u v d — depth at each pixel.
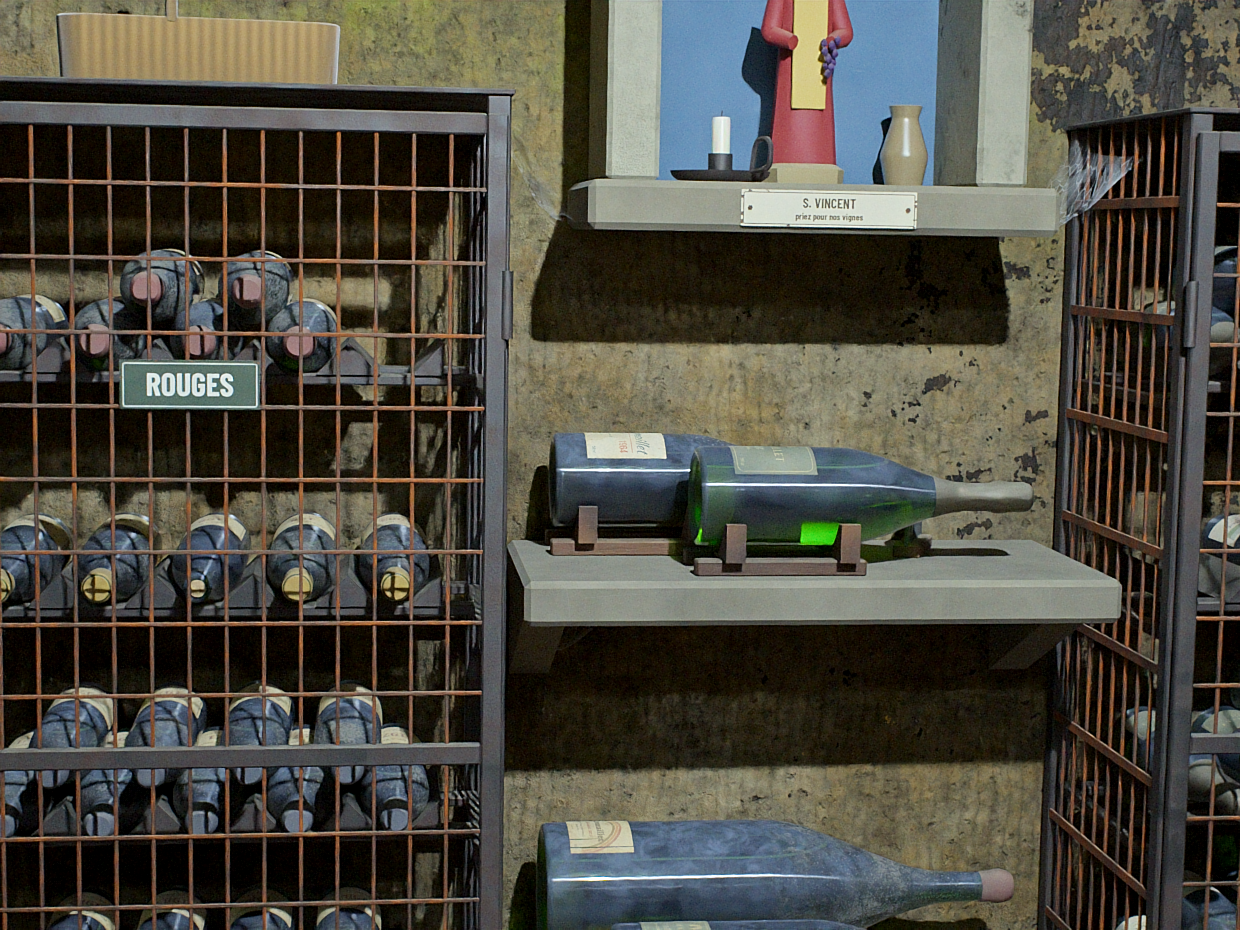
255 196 2.475
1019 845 2.685
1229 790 2.346
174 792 2.306
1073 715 2.674
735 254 2.557
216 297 2.409
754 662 2.619
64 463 2.483
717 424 2.579
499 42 2.489
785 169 2.394
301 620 2.126
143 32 2.167
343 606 2.292
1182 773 2.259
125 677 2.524
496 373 2.117
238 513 2.518
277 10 2.451
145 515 2.504
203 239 2.473
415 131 2.080
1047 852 2.657
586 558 2.409
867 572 2.344
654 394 2.566
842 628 2.627
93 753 2.111
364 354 2.338
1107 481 2.451
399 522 2.401
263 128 2.062
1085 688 2.672
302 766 2.141
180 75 2.183
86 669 2.517
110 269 2.062
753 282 2.564
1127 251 2.614
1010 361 2.611
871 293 2.582
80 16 2.151
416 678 2.569
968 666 2.650
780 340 2.575
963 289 2.595
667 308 2.555
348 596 2.292
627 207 2.262
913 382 2.601
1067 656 2.594
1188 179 2.204
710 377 2.571
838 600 2.281
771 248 2.561
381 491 2.538
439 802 2.331
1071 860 2.696
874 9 2.512
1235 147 2.186
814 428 2.595
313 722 2.560
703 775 2.628
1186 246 2.211
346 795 2.350
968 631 2.645
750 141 2.511
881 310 2.586
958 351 2.602
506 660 2.581
